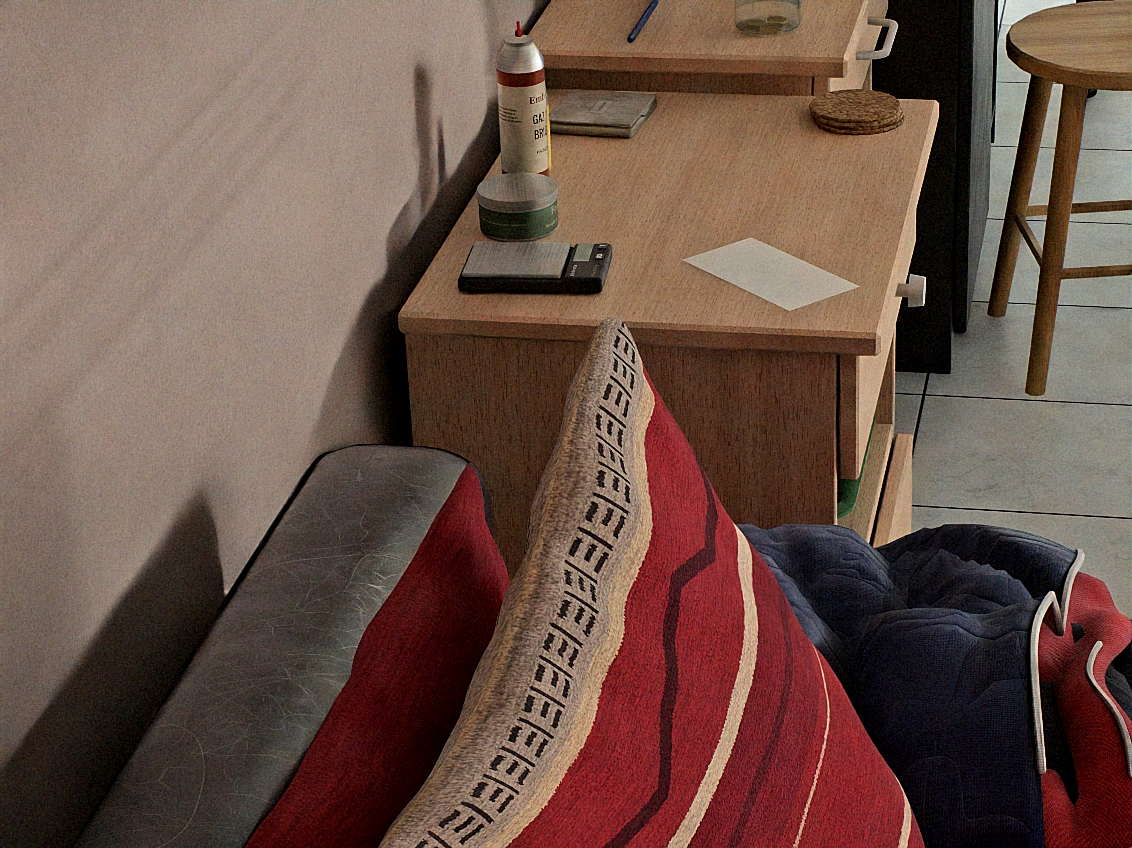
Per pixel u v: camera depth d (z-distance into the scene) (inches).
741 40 113.98
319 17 88.42
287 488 87.73
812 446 94.14
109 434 72.15
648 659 57.82
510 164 102.99
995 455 139.68
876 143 106.96
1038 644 80.36
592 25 116.61
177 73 75.75
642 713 56.56
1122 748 75.36
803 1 118.35
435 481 77.88
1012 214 151.47
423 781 59.98
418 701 61.23
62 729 70.02
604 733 55.12
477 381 95.69
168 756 64.91
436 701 61.73
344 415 93.66
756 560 65.26
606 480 61.10
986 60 152.35
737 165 105.46
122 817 62.73
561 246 97.02
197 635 79.90
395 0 97.20
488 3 110.86
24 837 67.94
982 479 137.39
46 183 67.10
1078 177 173.58
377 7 94.98
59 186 67.92
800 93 113.19
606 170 105.57
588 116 109.37
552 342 94.42
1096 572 128.53
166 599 77.14
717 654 59.65
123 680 74.14
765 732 59.33
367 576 72.68
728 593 61.93
